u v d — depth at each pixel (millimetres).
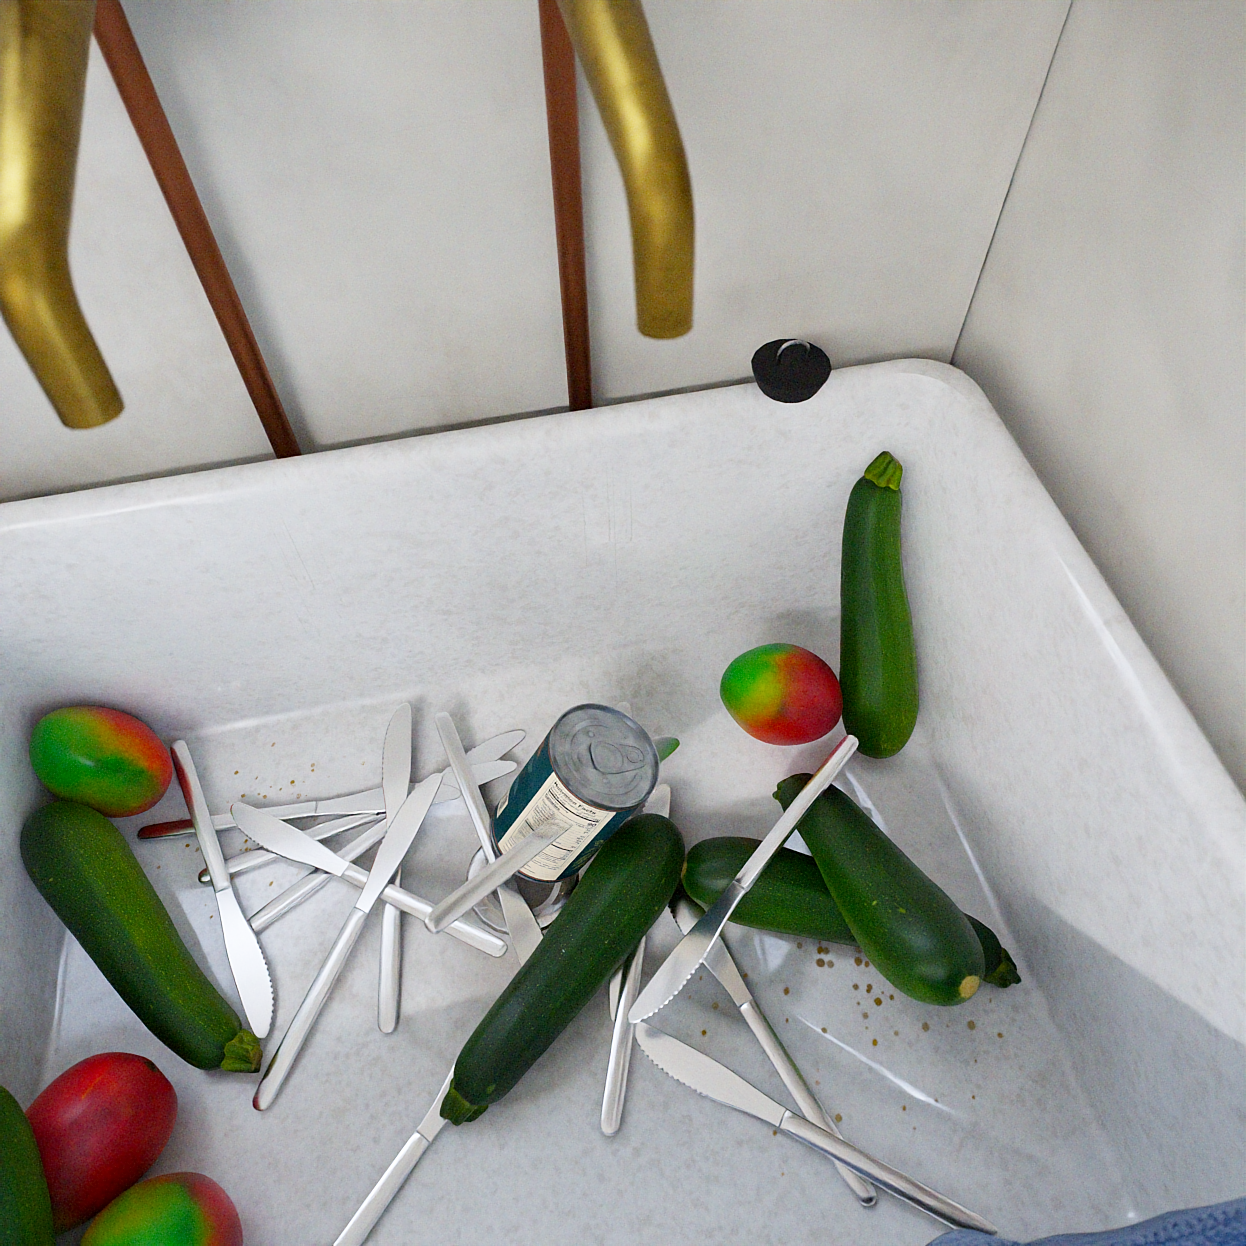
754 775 643
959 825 619
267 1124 526
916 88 495
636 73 288
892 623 599
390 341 550
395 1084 537
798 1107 528
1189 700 488
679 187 280
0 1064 508
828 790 572
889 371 545
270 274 501
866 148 516
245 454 593
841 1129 521
